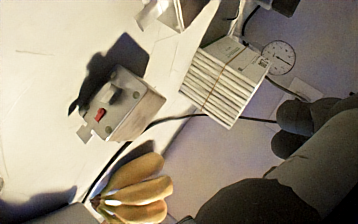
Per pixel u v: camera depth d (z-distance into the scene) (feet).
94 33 0.392
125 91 0.455
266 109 1.370
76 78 0.409
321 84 1.274
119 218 0.764
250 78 0.770
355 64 1.213
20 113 0.331
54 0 0.295
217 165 1.375
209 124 1.481
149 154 1.022
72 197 0.673
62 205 0.636
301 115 0.425
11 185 0.381
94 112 0.450
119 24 0.435
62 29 0.330
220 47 0.927
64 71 0.375
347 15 1.312
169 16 0.417
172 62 0.743
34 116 0.361
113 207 0.791
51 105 0.386
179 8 0.383
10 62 0.278
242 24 1.322
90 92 0.466
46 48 0.321
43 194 0.507
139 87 0.452
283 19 1.486
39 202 0.509
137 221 0.758
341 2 1.349
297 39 1.414
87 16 0.360
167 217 1.336
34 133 0.379
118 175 0.844
